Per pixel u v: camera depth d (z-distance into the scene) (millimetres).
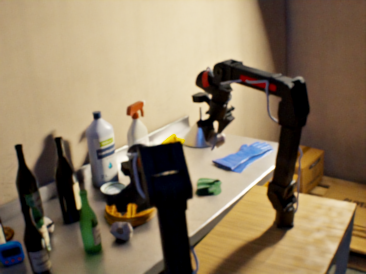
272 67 2959
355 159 3012
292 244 1228
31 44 1496
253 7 2643
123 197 1164
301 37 2998
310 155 2993
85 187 1720
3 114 1455
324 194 2921
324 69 2963
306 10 2905
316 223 1314
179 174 840
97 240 1284
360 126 2915
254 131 2888
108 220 1449
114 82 1842
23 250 1328
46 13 1521
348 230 1396
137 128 1797
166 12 2024
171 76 2128
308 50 2996
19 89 1490
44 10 1511
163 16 2013
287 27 3041
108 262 1251
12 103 1476
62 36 1595
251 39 2677
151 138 2057
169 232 834
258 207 1446
